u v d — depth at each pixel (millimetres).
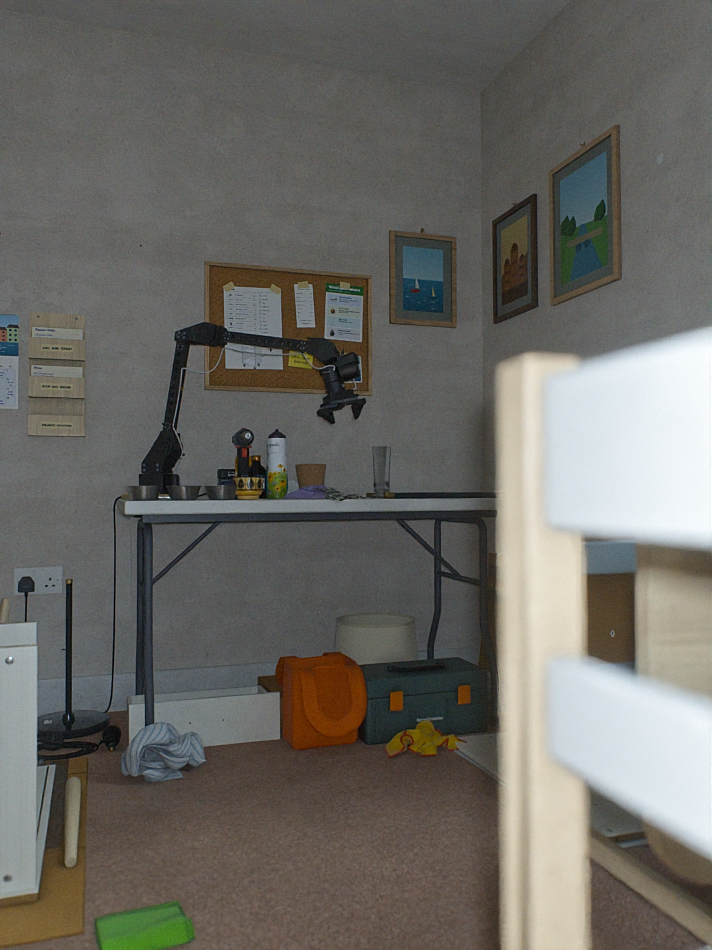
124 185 2724
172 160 2779
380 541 2994
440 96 3118
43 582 2604
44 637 2609
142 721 2239
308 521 2906
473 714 2400
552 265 2640
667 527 339
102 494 2678
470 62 2948
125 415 2708
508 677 452
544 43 2724
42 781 1961
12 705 1431
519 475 441
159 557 2733
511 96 2939
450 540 3087
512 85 2932
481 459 3138
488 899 1430
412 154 3073
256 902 1423
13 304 2603
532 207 2761
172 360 2763
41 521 2615
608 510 377
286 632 2870
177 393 2542
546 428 429
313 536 2911
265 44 2824
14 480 2591
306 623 2895
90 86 2696
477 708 2405
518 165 2888
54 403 2628
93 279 2685
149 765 1982
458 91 3144
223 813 1815
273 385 2868
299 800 1890
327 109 2966
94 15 2648
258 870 1543
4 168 2603
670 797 336
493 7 2612
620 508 369
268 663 2832
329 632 2922
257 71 2884
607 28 2389
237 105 2857
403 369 3040
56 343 2608
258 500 2214
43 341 2595
